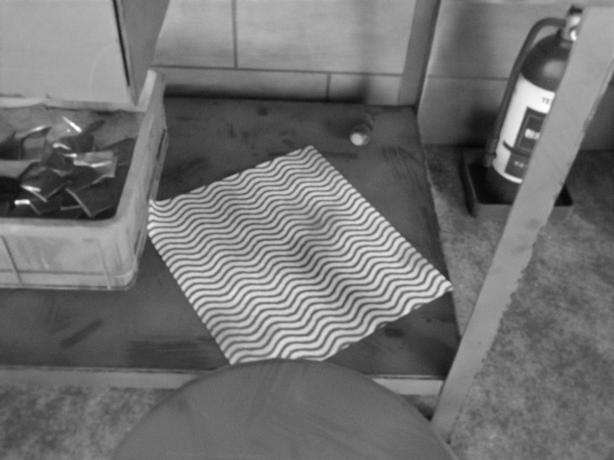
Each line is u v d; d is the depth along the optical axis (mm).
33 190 1075
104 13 528
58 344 948
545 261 1354
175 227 1121
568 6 1350
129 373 926
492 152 1402
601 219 1450
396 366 945
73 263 974
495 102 1522
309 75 1471
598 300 1287
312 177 1227
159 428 568
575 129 610
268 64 1452
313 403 591
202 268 1059
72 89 580
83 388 1106
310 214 1157
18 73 569
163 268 1057
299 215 1154
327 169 1245
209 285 1035
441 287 1052
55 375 930
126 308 998
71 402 1087
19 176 1093
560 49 1207
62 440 1040
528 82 1252
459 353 878
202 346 956
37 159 1131
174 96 1513
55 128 1198
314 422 578
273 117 1356
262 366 616
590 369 1173
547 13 1362
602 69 563
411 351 965
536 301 1278
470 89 1496
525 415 1104
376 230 1135
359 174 1240
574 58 556
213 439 563
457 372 912
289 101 1522
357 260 1085
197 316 993
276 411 584
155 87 1146
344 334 980
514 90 1307
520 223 699
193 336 968
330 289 1039
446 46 1418
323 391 600
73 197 1069
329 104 1397
